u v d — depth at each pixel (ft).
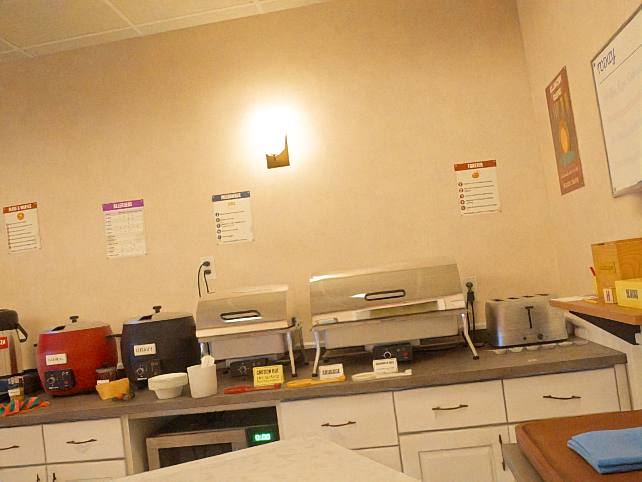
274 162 9.190
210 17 9.299
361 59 9.139
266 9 9.272
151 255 9.416
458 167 8.855
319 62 9.223
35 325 9.615
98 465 7.071
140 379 7.950
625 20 5.242
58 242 9.636
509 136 8.790
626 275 4.983
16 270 9.708
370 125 9.069
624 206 5.857
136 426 7.322
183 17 9.159
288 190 9.182
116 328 9.431
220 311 7.817
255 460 4.495
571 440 3.355
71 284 9.569
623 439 3.193
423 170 8.930
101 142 9.627
